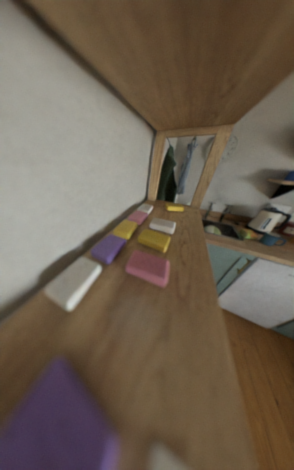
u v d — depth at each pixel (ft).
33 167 0.480
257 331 3.519
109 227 1.216
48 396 0.295
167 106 0.880
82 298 0.571
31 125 0.439
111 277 0.679
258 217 3.257
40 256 0.612
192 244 0.978
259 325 3.653
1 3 0.316
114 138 0.900
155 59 0.484
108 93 0.729
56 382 0.313
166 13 0.334
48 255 0.654
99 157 0.809
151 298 0.580
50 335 0.447
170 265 0.770
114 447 0.247
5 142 0.391
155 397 0.335
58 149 0.550
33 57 0.396
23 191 0.471
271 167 3.091
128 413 0.313
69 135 0.579
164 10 0.328
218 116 1.034
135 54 0.464
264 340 3.341
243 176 3.430
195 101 0.798
